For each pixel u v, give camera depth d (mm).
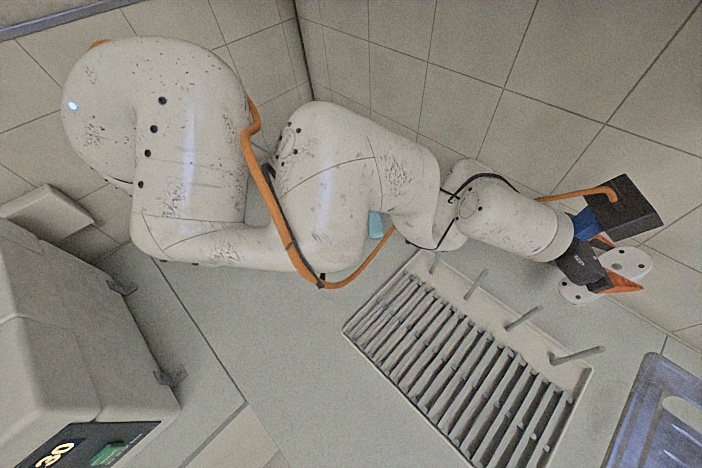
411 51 507
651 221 293
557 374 464
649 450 409
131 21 467
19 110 434
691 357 472
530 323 500
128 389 380
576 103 380
